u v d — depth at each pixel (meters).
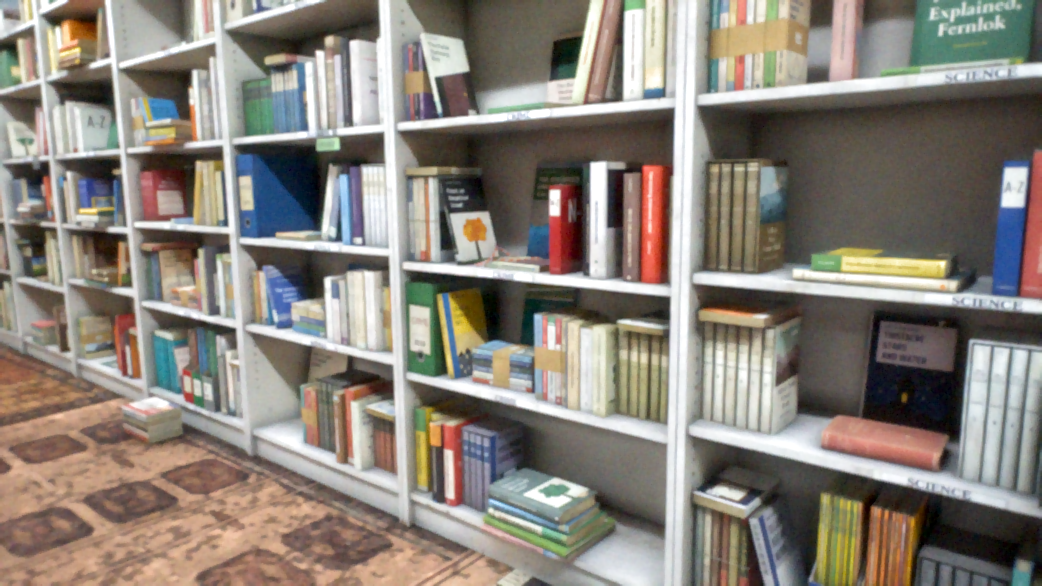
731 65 1.245
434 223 1.754
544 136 1.797
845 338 1.390
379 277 1.939
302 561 1.750
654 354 1.427
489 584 1.640
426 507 1.891
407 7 1.753
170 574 1.699
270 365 2.451
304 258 2.517
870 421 1.257
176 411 2.622
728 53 1.244
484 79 1.901
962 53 1.163
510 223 1.905
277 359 2.470
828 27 1.340
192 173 2.730
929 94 1.127
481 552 1.775
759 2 1.201
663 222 1.356
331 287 2.047
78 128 3.102
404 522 1.925
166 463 2.379
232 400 2.537
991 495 1.037
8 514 2.020
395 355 1.860
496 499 1.667
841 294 1.136
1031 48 1.149
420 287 1.791
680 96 1.259
